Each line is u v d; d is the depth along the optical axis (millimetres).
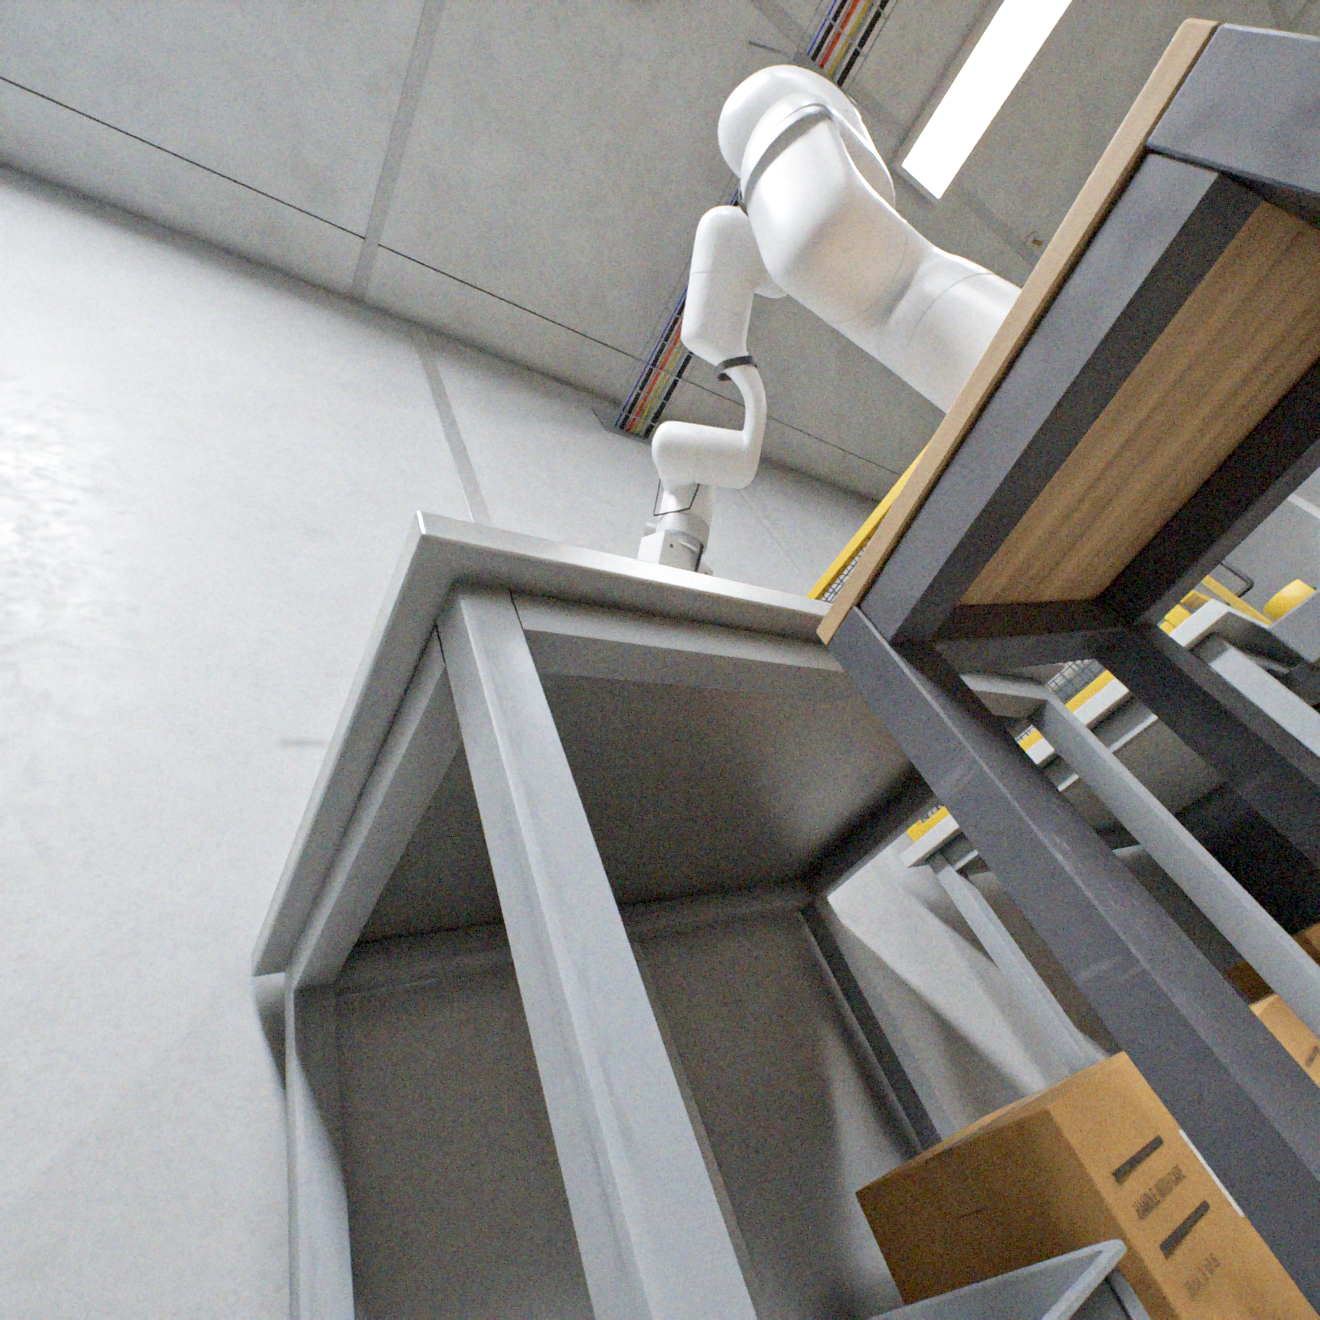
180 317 1654
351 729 509
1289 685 1122
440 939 797
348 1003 764
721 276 826
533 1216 706
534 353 2633
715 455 874
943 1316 568
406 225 2187
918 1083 988
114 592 1001
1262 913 720
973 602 496
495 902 806
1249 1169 264
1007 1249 612
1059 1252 576
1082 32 2542
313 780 940
